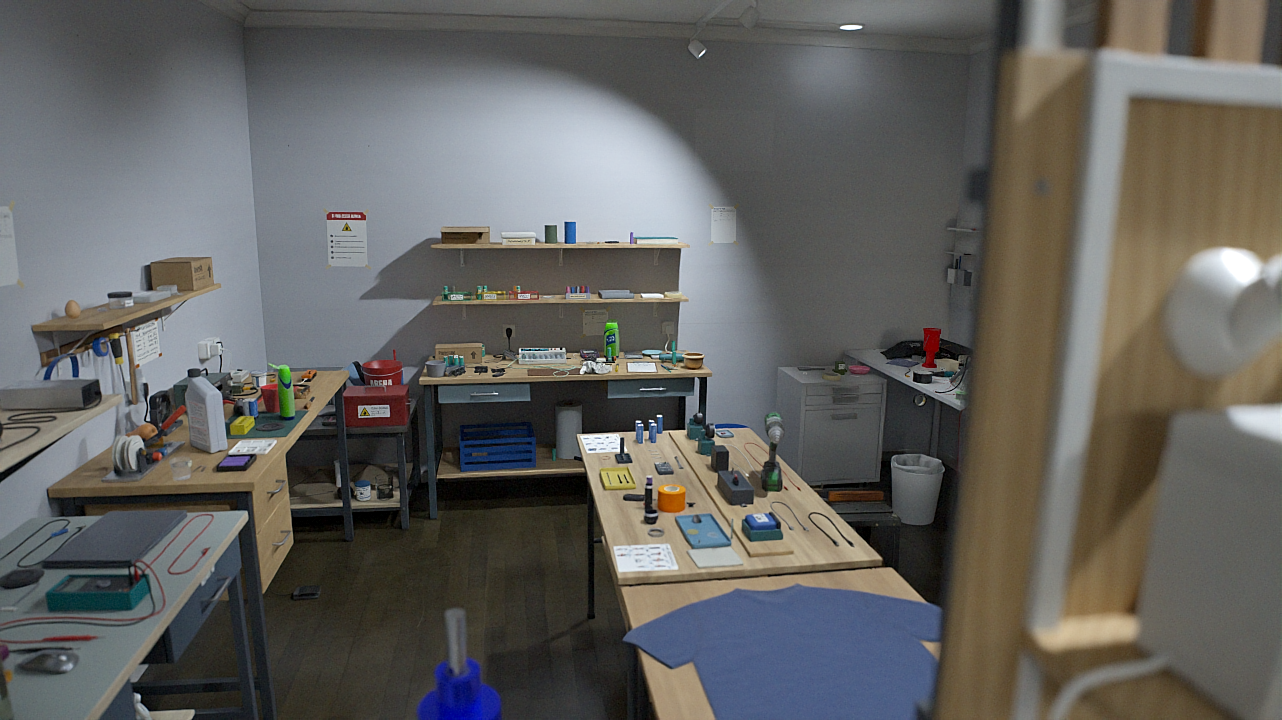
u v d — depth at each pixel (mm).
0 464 1573
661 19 4264
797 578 1973
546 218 4511
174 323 3182
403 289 4464
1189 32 3131
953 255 4956
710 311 4777
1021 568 540
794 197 4716
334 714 2591
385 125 4271
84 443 2458
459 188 4401
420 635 3079
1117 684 480
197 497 2329
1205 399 537
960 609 543
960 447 554
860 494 3621
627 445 2997
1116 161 476
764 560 2070
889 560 3449
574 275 4603
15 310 2107
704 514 2334
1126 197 496
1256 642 424
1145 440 536
